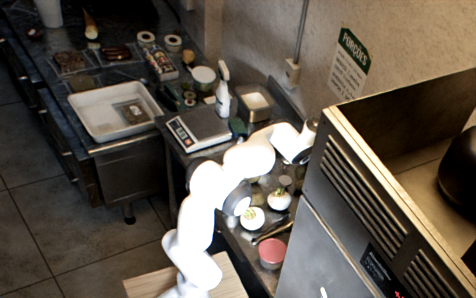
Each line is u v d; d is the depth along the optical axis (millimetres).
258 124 2518
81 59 2580
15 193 2940
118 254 2923
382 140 1324
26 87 2813
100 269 2851
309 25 2179
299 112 2505
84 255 2867
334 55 2126
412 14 1710
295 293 1601
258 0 2411
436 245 971
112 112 2517
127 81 2644
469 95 1399
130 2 2939
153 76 2708
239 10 2586
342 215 1181
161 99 2645
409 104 1256
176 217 2904
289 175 2412
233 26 2701
